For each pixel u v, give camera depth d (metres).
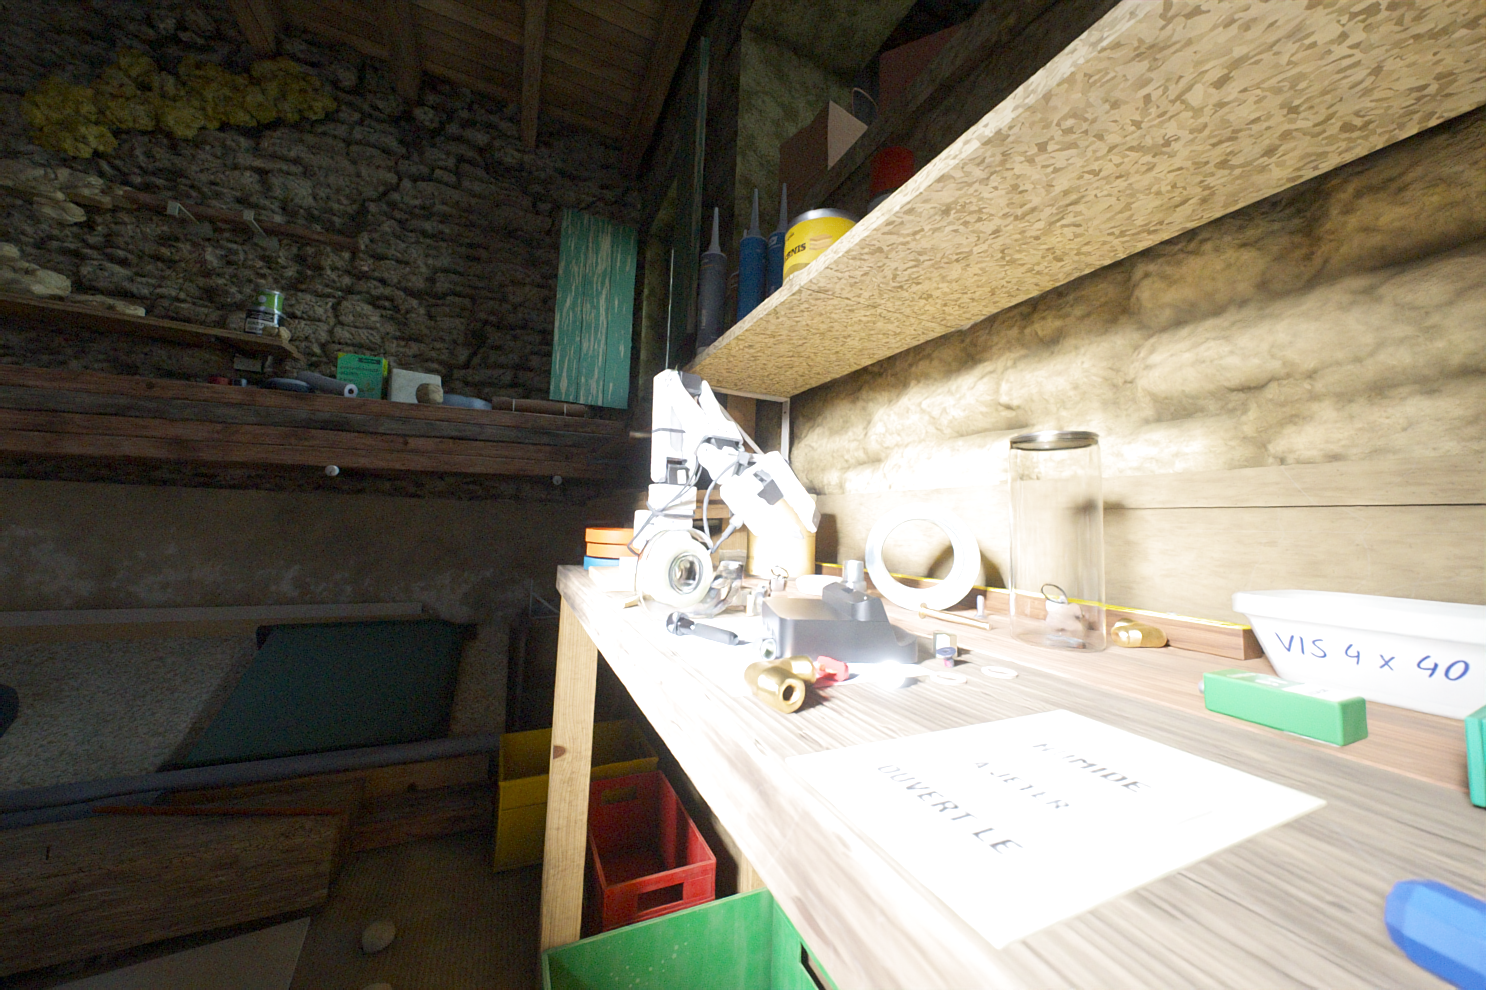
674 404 0.605
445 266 2.272
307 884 1.085
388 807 1.353
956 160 0.369
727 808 0.195
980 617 0.483
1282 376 0.398
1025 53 0.625
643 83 2.242
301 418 1.711
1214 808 0.150
